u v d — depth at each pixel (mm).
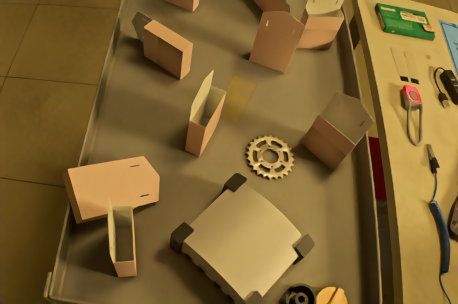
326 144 547
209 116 598
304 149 586
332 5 618
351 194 554
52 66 1678
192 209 539
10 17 1817
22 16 1819
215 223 479
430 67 689
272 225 474
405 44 713
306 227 530
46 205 1394
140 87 629
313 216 538
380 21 735
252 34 689
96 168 509
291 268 504
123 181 521
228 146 584
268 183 559
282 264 462
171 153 577
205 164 570
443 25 750
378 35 719
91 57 1703
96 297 483
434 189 570
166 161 571
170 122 601
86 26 1789
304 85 641
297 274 501
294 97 629
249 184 558
